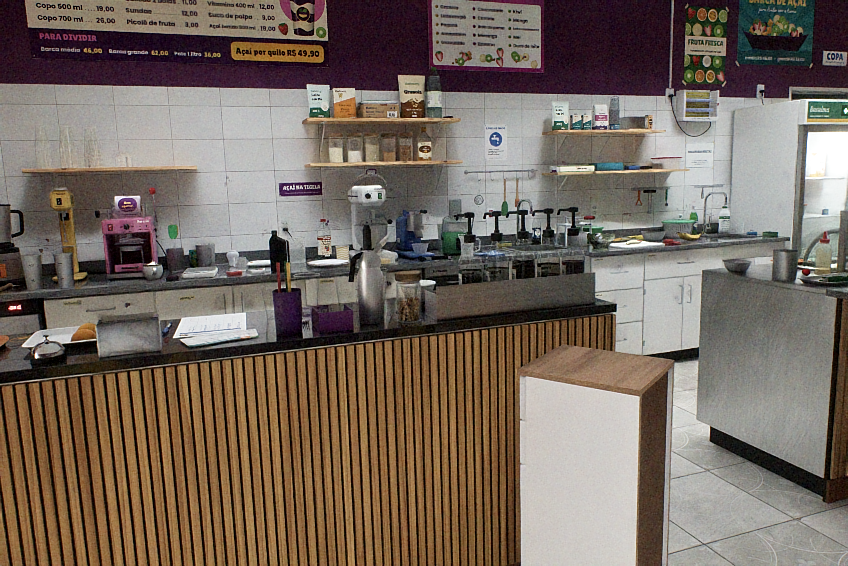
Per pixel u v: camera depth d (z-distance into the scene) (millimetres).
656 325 4492
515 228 4707
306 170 4130
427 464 1972
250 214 4048
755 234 5021
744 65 5229
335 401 1842
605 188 4927
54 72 3583
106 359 1648
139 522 1700
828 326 2557
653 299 4452
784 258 2775
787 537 2393
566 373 1644
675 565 2243
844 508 2584
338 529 1900
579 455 1618
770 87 5354
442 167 4290
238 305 3490
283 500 1835
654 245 4437
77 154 3673
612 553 1601
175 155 3851
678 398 3903
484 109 4497
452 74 4384
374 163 4053
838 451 2603
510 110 4565
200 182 3921
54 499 1626
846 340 2530
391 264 3749
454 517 2031
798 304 2678
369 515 1928
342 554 1915
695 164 5189
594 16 4697
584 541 1645
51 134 3616
